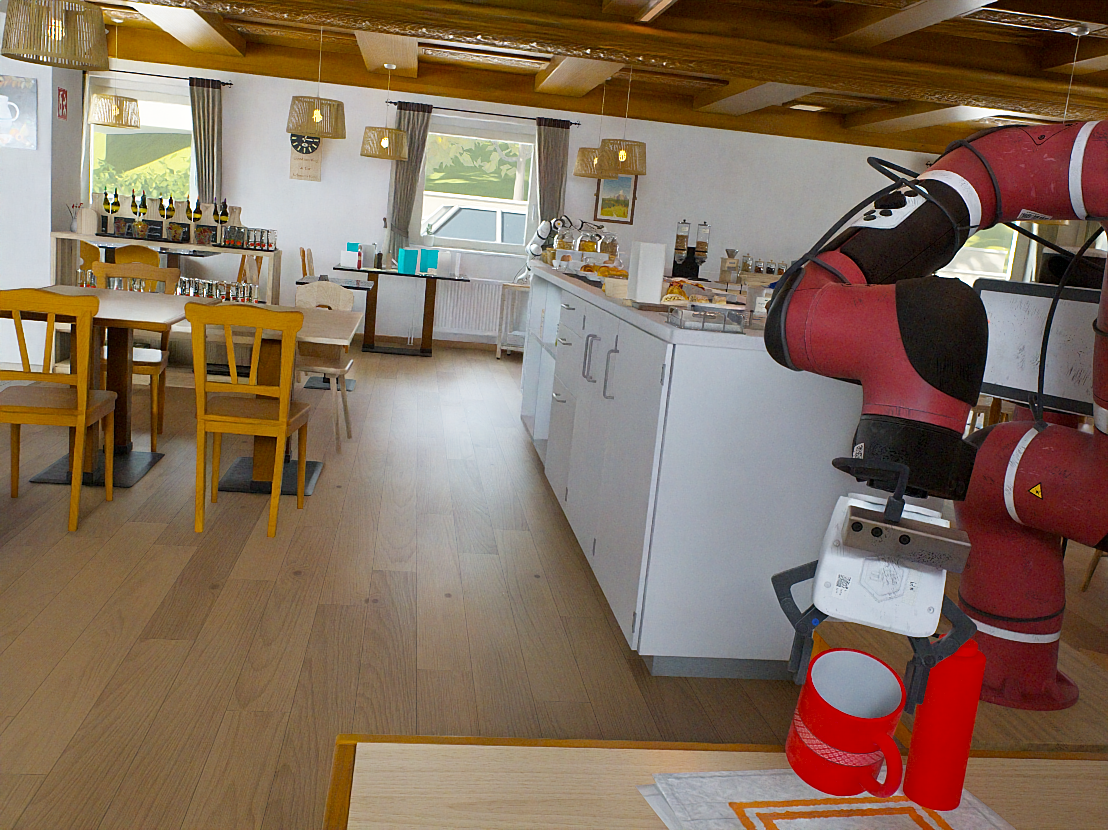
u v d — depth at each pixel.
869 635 1.599
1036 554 1.393
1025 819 1.032
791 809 1.002
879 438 0.847
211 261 9.941
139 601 3.266
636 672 3.106
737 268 10.141
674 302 3.625
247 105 9.715
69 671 2.756
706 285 9.977
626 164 8.717
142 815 2.157
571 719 2.767
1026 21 5.939
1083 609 4.120
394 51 8.344
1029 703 1.381
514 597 3.628
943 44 7.198
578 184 10.259
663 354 2.901
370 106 9.861
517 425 6.724
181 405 6.303
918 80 7.385
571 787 1.008
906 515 0.843
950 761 1.015
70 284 6.929
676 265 10.409
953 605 0.851
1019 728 1.324
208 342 6.852
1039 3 5.764
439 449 5.809
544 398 5.741
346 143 9.897
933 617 0.833
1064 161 1.083
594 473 3.796
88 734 2.452
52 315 3.690
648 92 10.149
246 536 3.994
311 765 2.414
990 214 1.130
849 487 2.996
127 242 6.637
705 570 2.987
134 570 3.525
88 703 2.597
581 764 1.053
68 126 6.792
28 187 6.534
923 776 1.026
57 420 3.813
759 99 8.998
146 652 2.914
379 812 0.934
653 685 3.028
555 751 1.074
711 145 10.359
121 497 4.332
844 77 7.331
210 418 3.947
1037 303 1.393
